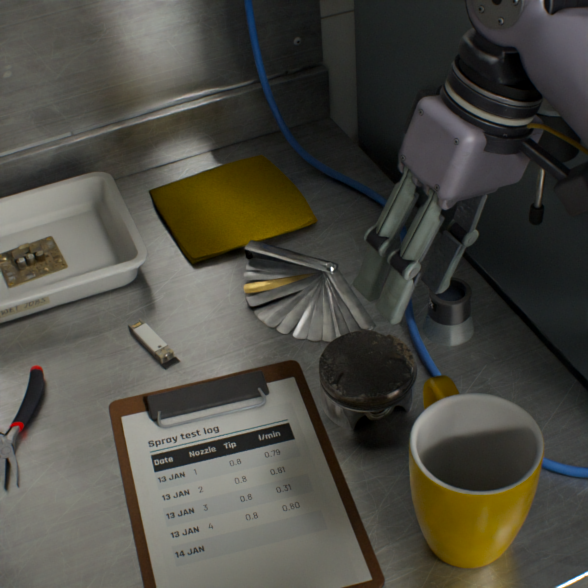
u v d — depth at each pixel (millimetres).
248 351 886
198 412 829
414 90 1043
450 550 677
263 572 707
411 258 687
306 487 764
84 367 883
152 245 1010
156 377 869
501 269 990
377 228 703
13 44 975
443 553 689
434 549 697
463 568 703
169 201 1050
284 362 869
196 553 723
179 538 734
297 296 929
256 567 711
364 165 1094
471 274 946
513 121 629
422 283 941
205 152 1133
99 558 728
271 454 791
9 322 935
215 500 759
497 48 604
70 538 743
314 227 1015
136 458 795
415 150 657
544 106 721
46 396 859
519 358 859
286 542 726
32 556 732
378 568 705
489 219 981
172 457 794
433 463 712
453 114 636
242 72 1107
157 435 812
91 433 823
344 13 1129
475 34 615
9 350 905
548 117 721
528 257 933
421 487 650
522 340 875
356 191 1058
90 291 945
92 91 1044
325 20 1122
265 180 1069
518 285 968
